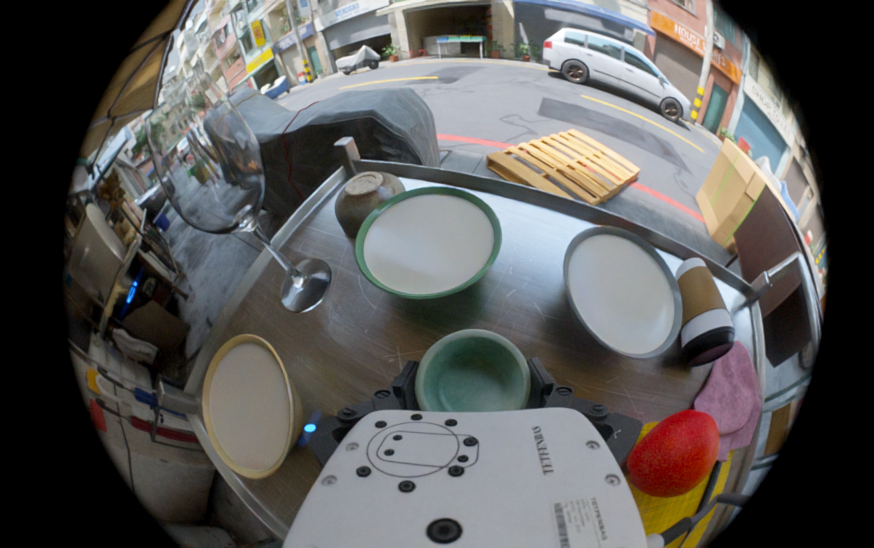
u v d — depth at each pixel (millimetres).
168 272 1193
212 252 1552
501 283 215
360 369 180
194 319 1145
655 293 143
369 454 59
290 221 278
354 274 235
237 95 818
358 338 196
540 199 268
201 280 1368
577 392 152
